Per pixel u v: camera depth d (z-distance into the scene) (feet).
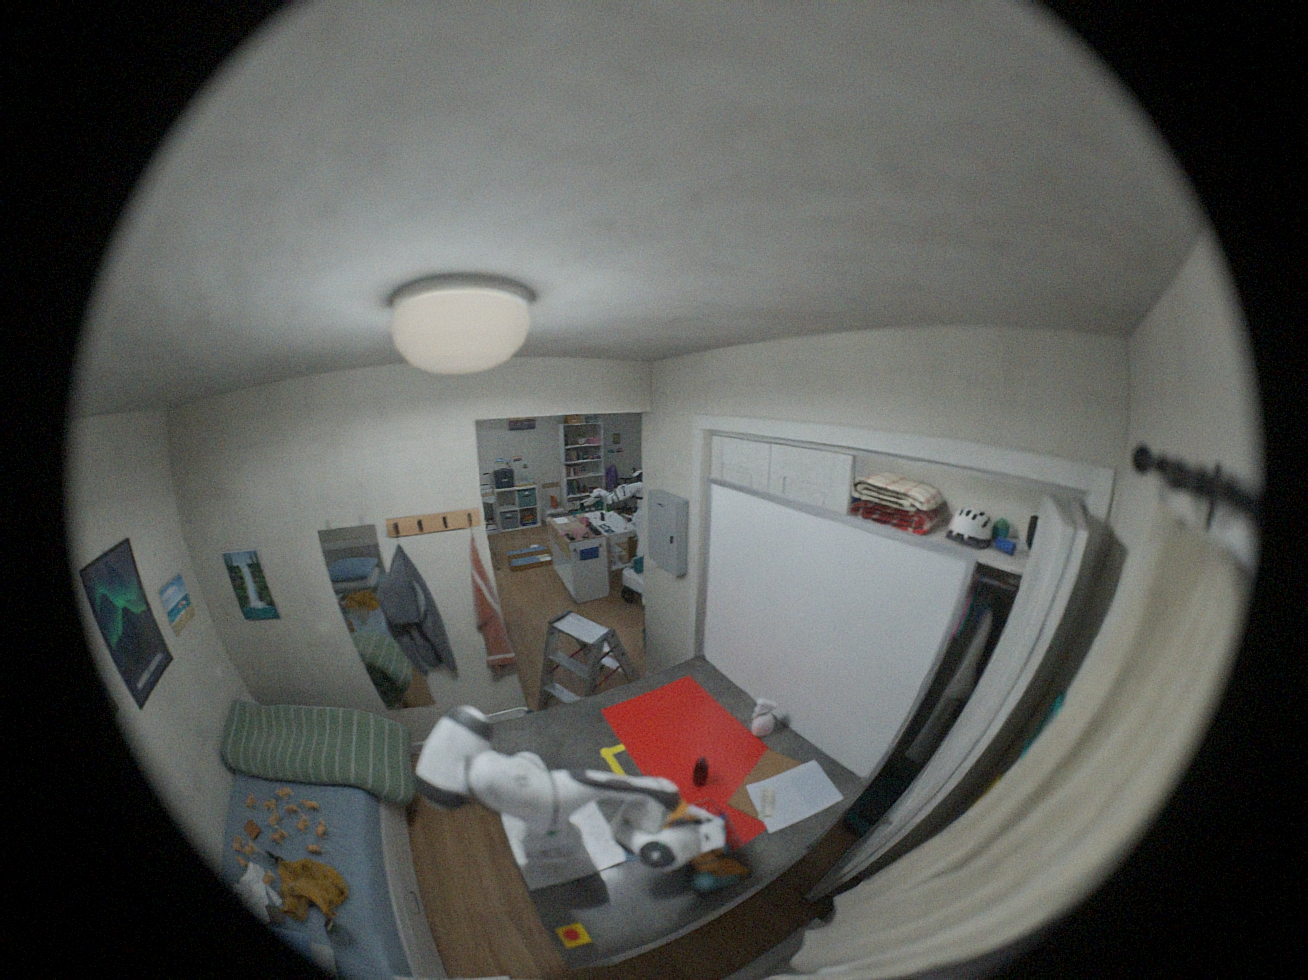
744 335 3.840
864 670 2.826
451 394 4.739
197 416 1.961
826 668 3.251
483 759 1.285
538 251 1.497
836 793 2.520
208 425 2.167
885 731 2.505
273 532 3.205
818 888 2.151
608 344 4.546
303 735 2.436
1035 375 1.586
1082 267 0.569
